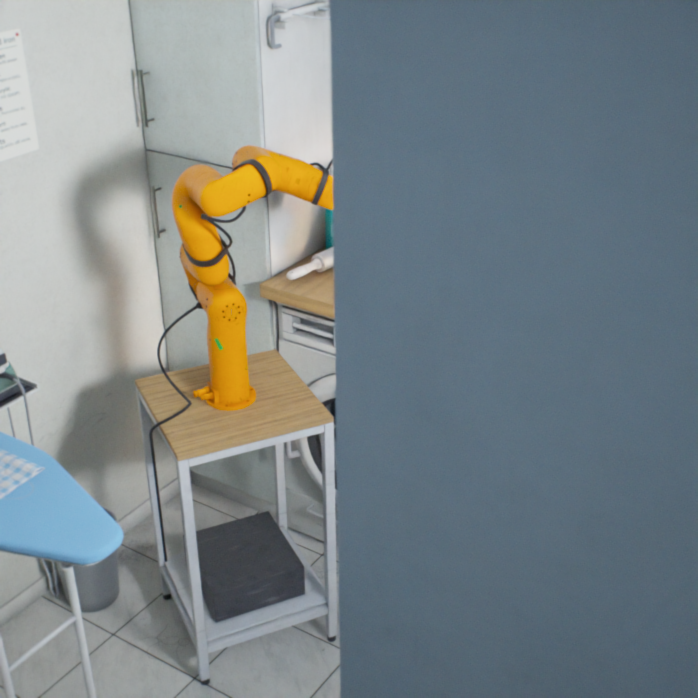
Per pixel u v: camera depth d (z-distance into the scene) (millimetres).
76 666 2758
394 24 549
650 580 609
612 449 585
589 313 557
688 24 467
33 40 2467
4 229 2543
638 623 628
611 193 521
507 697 720
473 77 536
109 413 3055
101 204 2801
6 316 2622
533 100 523
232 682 2707
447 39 536
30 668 2752
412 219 595
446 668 743
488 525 662
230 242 2280
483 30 522
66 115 2615
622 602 628
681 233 509
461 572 694
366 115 583
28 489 1967
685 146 490
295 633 2865
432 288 608
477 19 522
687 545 584
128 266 2957
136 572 3092
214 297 2381
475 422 633
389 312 634
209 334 2434
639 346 548
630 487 589
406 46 550
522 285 573
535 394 599
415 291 616
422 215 590
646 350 547
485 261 580
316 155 2866
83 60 2614
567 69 507
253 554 2782
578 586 642
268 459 3143
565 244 547
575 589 644
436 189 578
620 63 491
